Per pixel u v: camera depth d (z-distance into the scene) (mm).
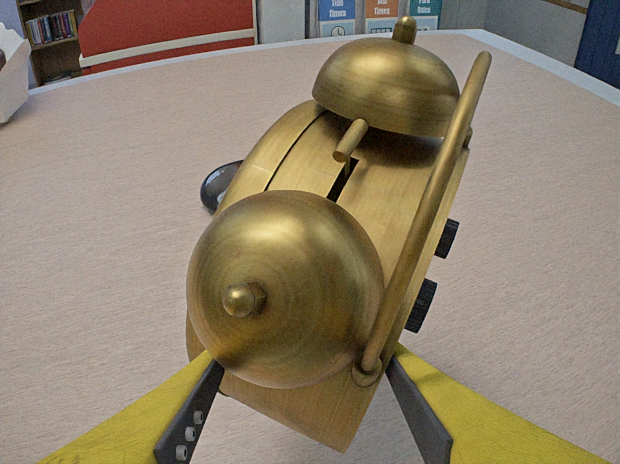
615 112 606
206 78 668
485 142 496
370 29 1067
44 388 235
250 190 110
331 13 1006
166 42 935
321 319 78
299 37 1015
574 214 384
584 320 282
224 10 946
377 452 215
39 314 283
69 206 390
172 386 82
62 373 245
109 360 256
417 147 120
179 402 75
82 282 311
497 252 341
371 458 212
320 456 213
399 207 105
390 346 97
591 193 414
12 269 319
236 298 71
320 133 120
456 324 284
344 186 115
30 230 360
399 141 121
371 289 84
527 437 54
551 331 276
